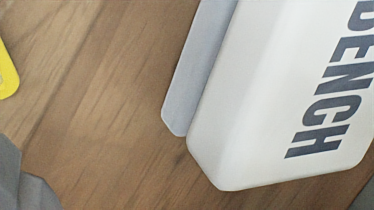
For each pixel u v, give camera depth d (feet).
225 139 0.724
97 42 0.717
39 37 0.686
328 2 0.652
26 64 0.697
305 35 0.663
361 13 0.677
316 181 0.996
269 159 0.740
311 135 0.746
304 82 0.697
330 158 0.781
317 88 0.710
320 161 0.777
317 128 0.744
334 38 0.681
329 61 0.696
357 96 0.742
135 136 0.809
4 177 0.327
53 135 0.759
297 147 0.748
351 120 0.760
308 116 0.728
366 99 0.751
